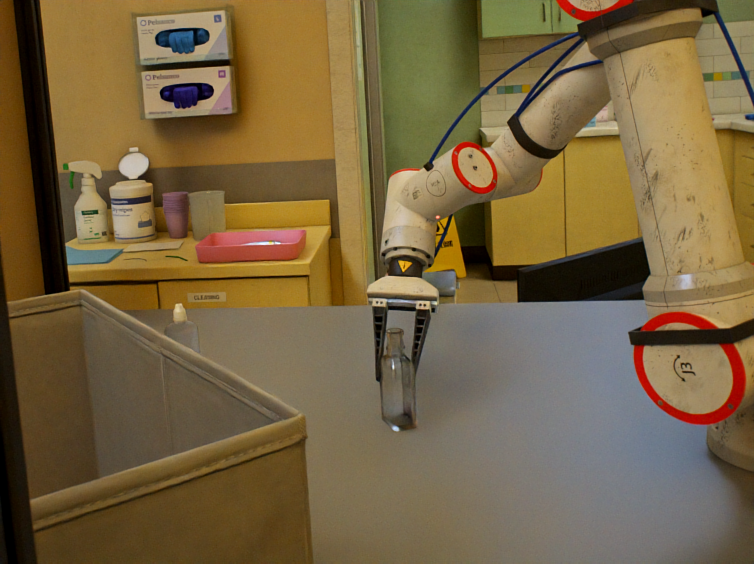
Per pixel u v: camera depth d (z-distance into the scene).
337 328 1.584
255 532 0.366
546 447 1.039
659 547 0.812
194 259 1.977
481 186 1.168
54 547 0.319
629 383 1.223
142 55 2.266
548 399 1.185
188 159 2.363
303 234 1.985
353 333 1.546
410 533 0.866
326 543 0.858
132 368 0.561
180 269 1.912
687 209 0.857
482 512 0.898
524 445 1.048
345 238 2.323
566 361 1.330
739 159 4.478
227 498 0.357
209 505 0.353
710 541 0.817
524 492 0.933
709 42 4.986
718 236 0.853
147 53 2.263
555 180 4.715
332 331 1.567
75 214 2.268
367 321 1.615
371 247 3.529
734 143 4.538
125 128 2.377
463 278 5.007
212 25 2.226
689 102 0.861
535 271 2.655
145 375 0.540
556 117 1.139
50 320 0.636
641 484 0.934
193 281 1.922
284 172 2.325
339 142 2.287
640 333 0.892
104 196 2.412
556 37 5.110
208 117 2.337
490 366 1.330
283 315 1.695
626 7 0.855
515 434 1.081
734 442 0.962
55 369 0.641
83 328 0.648
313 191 2.320
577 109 1.120
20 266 1.705
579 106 1.116
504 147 1.214
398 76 5.290
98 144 2.396
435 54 5.237
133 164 2.340
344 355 1.429
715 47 4.985
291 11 2.261
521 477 0.968
